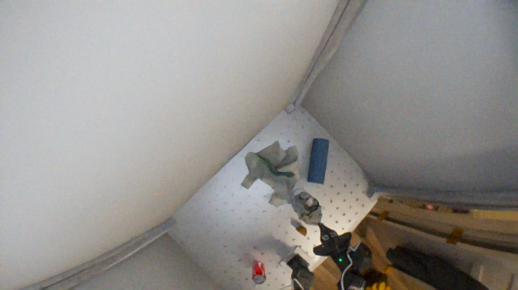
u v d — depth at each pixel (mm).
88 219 214
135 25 94
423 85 311
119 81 118
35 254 117
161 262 631
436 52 231
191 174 521
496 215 657
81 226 206
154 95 164
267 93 468
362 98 529
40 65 55
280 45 289
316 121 916
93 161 152
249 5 158
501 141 157
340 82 562
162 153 273
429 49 242
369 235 1636
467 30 136
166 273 599
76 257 252
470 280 347
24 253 91
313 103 813
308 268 755
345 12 320
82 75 87
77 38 67
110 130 147
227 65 224
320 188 867
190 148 355
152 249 652
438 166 406
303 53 419
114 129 150
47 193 112
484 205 234
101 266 355
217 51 185
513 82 79
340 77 544
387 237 1397
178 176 435
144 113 171
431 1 166
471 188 301
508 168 144
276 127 914
